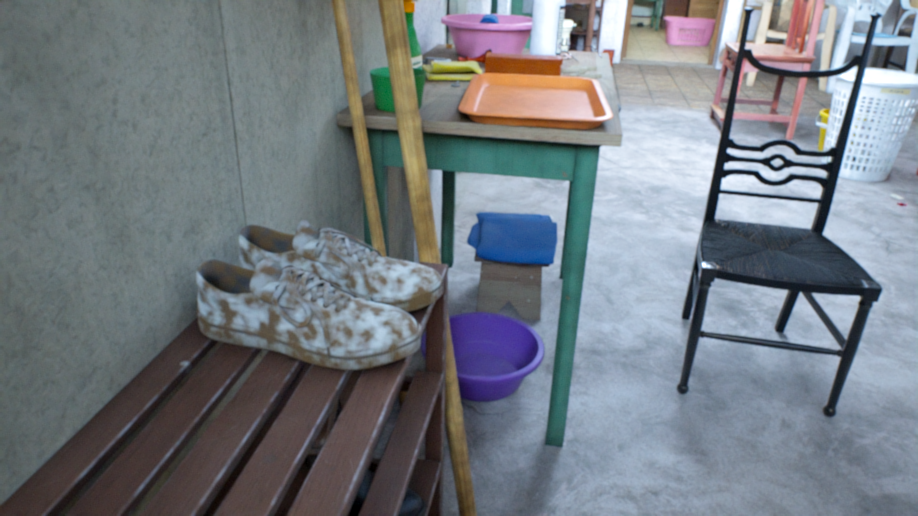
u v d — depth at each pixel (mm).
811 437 1587
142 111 685
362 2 1336
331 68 1203
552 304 2133
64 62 573
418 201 1037
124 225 675
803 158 3687
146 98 689
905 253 2567
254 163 943
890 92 3121
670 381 1775
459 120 1229
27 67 535
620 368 1823
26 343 563
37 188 558
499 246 1932
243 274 800
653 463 1493
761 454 1529
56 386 603
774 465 1498
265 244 904
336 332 725
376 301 833
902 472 1489
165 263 752
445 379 1066
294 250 833
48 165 567
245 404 677
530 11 4092
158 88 707
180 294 789
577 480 1440
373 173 1327
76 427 635
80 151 603
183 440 633
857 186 3277
